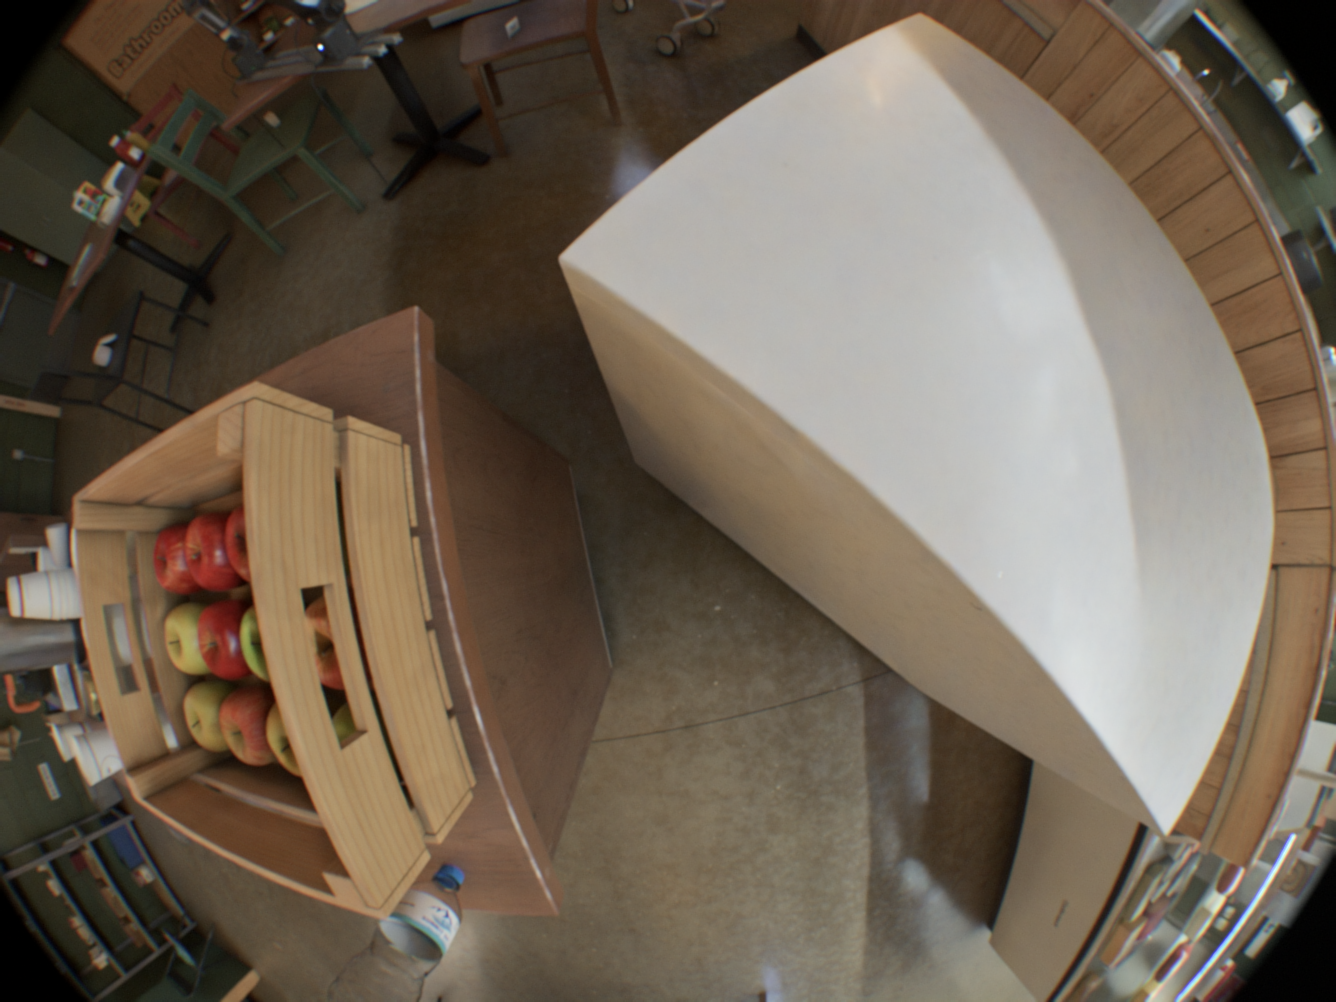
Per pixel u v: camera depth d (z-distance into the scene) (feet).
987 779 3.484
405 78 2.749
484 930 3.359
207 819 0.502
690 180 0.709
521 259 3.901
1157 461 0.668
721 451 1.157
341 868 0.455
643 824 3.508
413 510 1.009
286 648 0.496
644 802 3.528
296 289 3.929
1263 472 0.664
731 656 3.632
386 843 0.545
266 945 3.081
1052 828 2.595
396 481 0.941
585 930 3.380
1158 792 0.584
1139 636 0.636
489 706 1.075
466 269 3.900
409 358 1.063
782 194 0.707
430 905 0.722
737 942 3.354
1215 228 0.713
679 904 3.418
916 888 3.374
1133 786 0.601
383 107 4.173
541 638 1.796
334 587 0.654
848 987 3.211
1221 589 0.635
